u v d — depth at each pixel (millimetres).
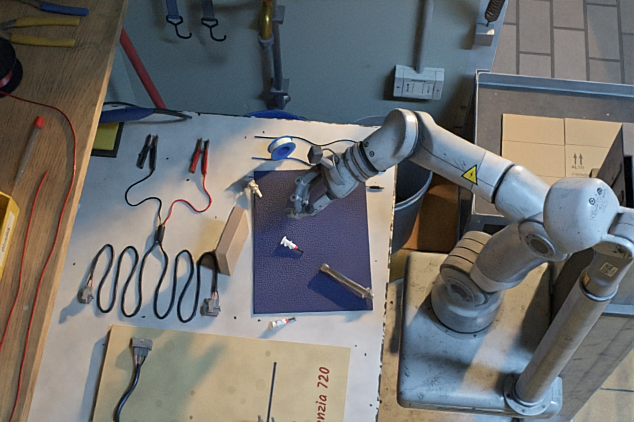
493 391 1697
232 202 1676
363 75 2298
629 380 2336
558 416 1954
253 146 1728
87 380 1532
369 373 1530
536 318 1759
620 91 2167
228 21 2165
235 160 1715
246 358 1530
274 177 1694
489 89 2185
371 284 1597
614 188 1407
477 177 1358
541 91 2181
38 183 1287
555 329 1383
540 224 1319
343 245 1631
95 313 1585
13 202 1245
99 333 1568
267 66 2307
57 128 1327
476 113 2114
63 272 1620
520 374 1703
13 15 1422
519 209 1333
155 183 1696
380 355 1544
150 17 2181
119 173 1707
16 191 1282
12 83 1360
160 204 1677
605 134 2116
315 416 1484
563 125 2133
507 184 1331
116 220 1664
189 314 1582
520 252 1403
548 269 1804
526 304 1772
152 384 1512
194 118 1758
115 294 1595
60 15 1419
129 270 1620
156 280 1611
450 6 2036
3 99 1351
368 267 1612
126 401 1500
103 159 1721
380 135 1441
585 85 2163
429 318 1763
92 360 1547
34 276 1224
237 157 1718
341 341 1556
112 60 1396
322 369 1519
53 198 1276
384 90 2345
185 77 2386
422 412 2061
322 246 1631
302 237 1639
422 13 2067
